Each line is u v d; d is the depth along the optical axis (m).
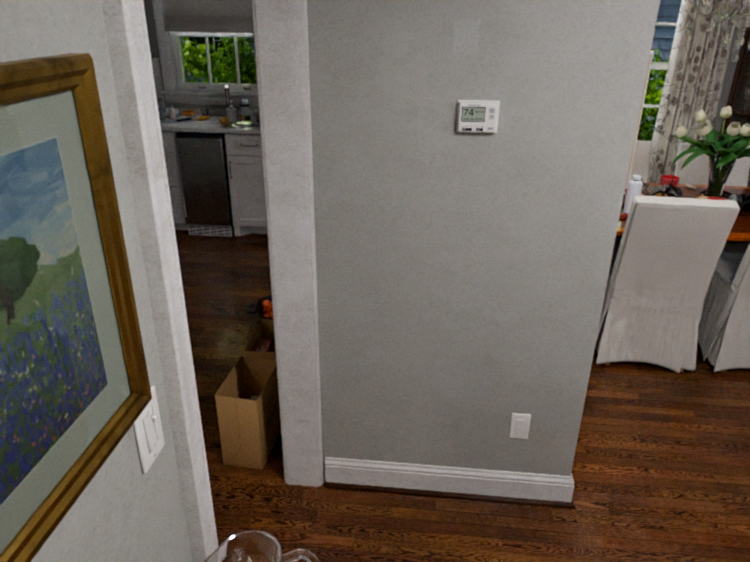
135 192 0.832
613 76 1.746
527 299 2.068
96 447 0.737
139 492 0.900
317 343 2.218
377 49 1.782
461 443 2.352
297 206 1.982
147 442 0.905
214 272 4.438
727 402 3.043
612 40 1.707
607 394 3.095
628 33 1.695
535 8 1.693
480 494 2.428
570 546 2.224
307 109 1.855
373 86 1.827
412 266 2.061
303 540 2.236
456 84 1.800
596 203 1.905
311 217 2.001
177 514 1.046
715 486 2.510
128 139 0.801
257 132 4.650
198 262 4.605
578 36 1.712
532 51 1.740
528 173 1.888
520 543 2.234
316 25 1.772
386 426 2.355
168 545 1.015
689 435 2.806
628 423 2.882
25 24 0.602
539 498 2.406
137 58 0.796
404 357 2.215
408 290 2.100
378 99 1.841
